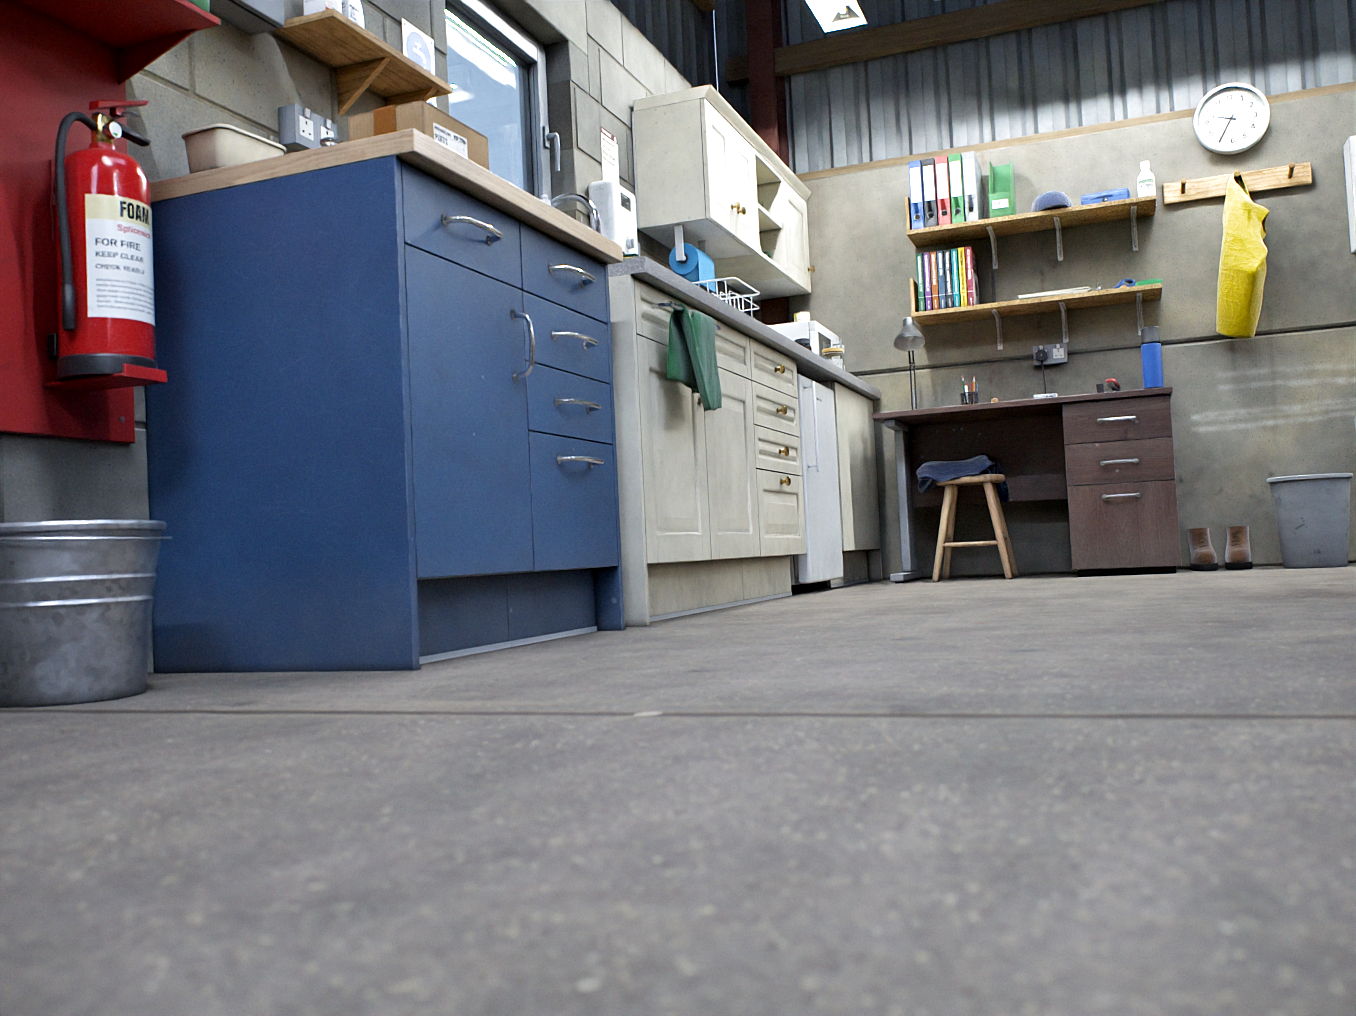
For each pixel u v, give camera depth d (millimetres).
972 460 5091
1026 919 531
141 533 1738
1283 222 5061
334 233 2031
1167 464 4665
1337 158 4993
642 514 2885
